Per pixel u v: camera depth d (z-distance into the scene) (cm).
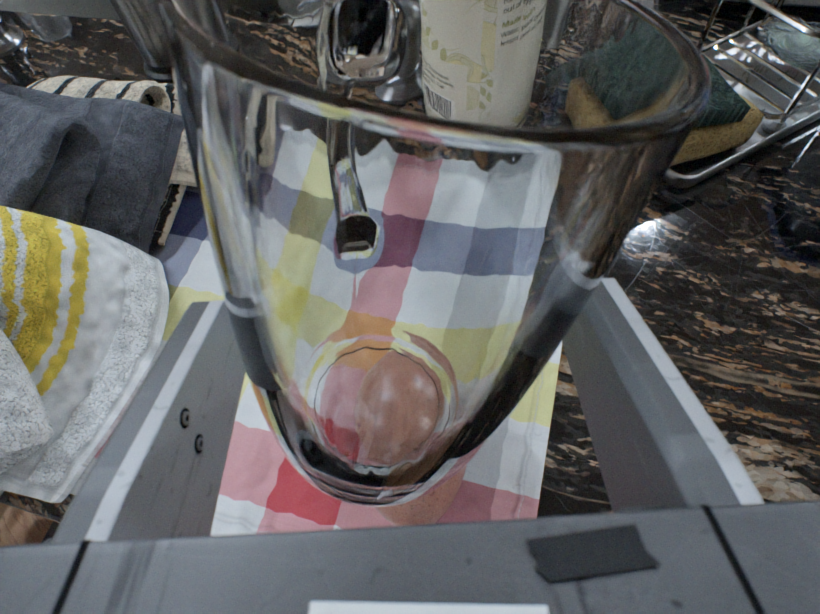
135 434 7.9
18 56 49.5
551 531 5.2
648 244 32.7
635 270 31.8
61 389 29.3
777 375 27.7
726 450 7.2
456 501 25.7
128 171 34.1
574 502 25.3
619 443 9.0
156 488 7.8
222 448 10.5
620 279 31.5
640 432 8.1
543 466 26.2
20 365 27.6
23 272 28.3
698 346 28.9
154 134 35.4
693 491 6.8
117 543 5.3
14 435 25.7
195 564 5.1
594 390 10.1
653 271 31.7
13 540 113.9
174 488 8.4
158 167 35.3
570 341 11.5
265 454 27.6
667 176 34.5
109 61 47.8
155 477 7.8
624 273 31.7
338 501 26.1
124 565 5.2
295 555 5.2
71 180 32.4
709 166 35.2
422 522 22.1
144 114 35.4
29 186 31.2
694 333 29.4
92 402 29.2
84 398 29.3
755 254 31.7
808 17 43.3
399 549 5.2
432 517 22.2
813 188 34.0
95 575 5.1
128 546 5.3
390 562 5.1
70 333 30.1
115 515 6.8
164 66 44.5
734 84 39.3
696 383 27.9
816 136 36.3
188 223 36.5
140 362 30.4
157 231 35.2
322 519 25.7
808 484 24.8
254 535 5.3
